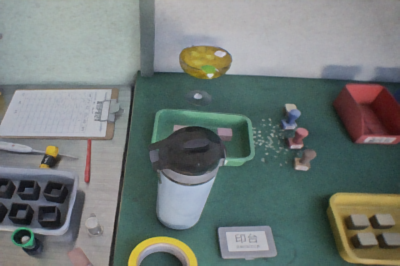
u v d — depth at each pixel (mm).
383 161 647
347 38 728
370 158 655
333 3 658
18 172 727
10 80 1004
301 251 530
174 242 515
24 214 691
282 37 753
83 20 792
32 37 851
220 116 719
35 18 797
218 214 593
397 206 564
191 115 732
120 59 893
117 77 954
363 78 827
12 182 718
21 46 881
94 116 885
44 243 643
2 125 883
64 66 934
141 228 585
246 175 649
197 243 557
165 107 801
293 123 717
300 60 806
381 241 512
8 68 959
